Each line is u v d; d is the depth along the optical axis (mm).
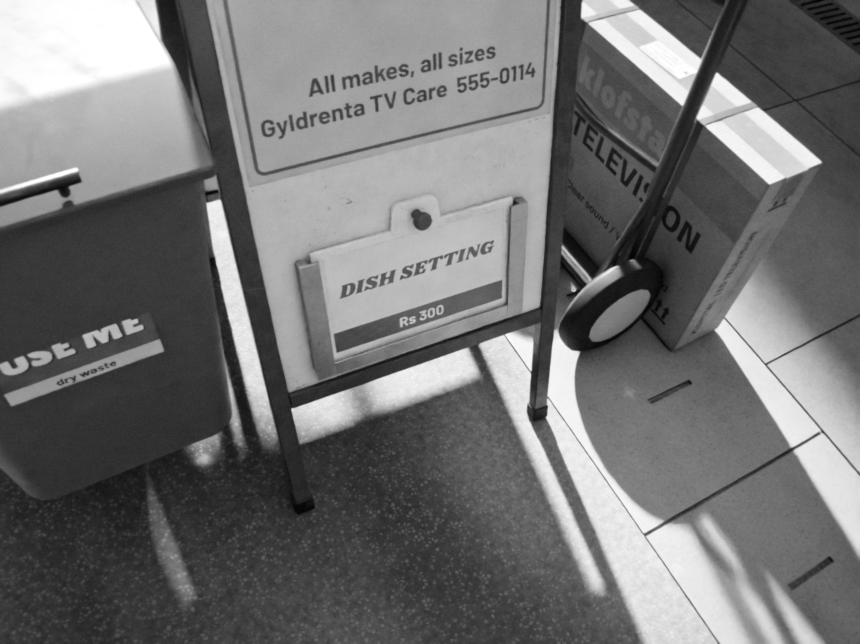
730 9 891
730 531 1149
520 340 1326
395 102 790
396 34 745
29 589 1005
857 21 2111
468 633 1028
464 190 899
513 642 1026
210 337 790
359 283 901
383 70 762
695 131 1091
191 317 740
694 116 1020
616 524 1141
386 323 956
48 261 594
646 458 1211
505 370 1287
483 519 1128
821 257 1517
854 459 1243
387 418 1213
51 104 566
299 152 775
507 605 1055
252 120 732
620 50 1165
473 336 1046
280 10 681
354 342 951
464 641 1021
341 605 1035
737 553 1128
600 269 1254
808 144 1735
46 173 548
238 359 1253
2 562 1022
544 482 1172
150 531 1070
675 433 1243
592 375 1297
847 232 1570
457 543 1102
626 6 1247
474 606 1051
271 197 791
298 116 751
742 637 1054
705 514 1162
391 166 834
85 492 1094
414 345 992
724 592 1091
